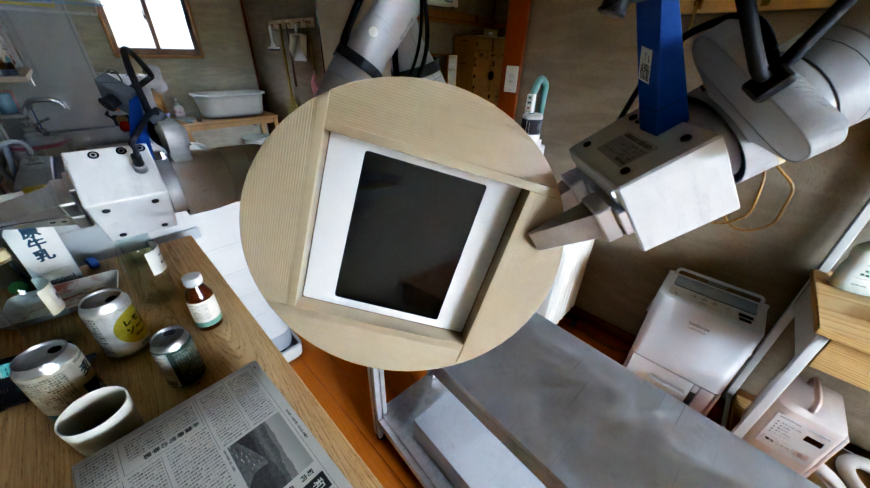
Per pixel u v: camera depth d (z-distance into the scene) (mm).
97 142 2198
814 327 874
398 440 1112
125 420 429
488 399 621
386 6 434
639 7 206
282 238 269
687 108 217
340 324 305
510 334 312
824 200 1056
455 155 244
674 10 188
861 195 1000
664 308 1225
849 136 978
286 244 271
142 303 722
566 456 536
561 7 1389
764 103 173
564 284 1499
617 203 228
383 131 236
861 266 951
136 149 301
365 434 1261
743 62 175
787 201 1079
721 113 207
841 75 189
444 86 225
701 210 217
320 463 377
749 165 211
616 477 511
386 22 442
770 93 163
